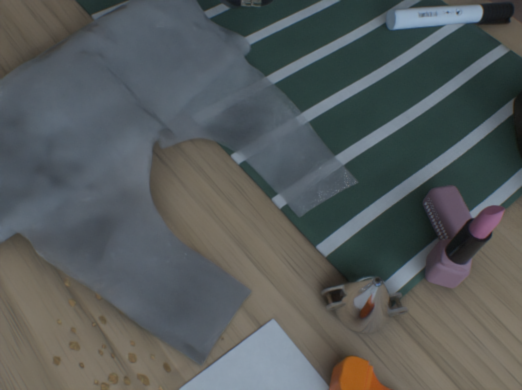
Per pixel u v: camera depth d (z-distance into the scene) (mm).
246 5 478
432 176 435
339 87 481
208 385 332
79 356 335
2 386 321
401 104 476
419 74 500
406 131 460
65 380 326
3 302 349
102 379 329
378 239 397
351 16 536
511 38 543
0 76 453
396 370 348
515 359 360
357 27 528
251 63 487
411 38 526
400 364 351
